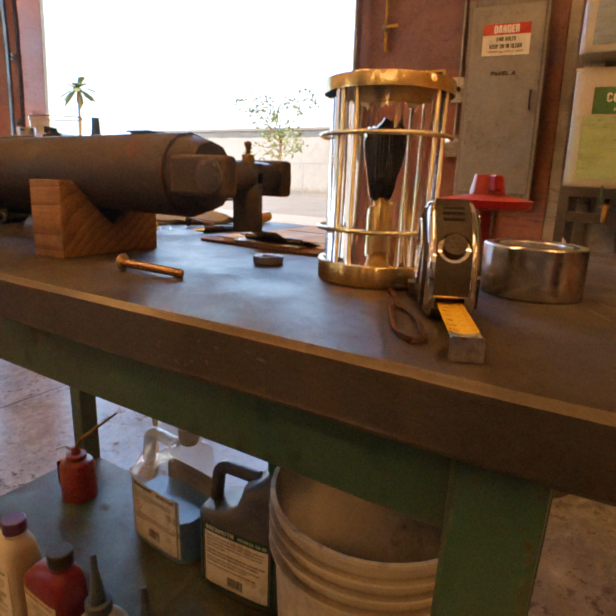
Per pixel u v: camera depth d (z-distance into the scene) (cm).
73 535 110.5
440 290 30.9
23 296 39.2
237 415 36.5
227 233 76.3
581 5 241.4
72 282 38.6
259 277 43.4
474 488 25.8
